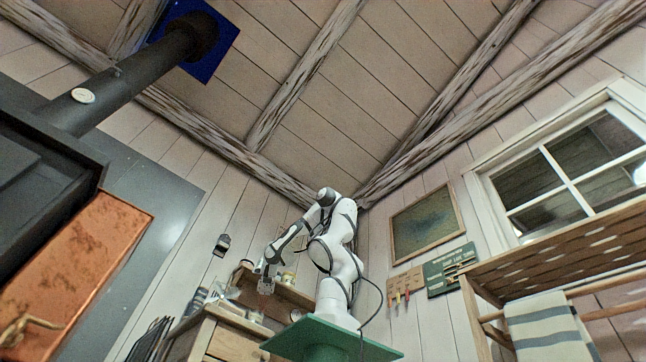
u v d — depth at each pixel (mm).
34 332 525
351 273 1130
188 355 957
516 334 847
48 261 590
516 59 1954
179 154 1869
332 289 1042
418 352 1379
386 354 882
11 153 577
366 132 2320
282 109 2028
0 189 546
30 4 1629
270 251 1443
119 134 1688
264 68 2054
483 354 890
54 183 621
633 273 728
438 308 1419
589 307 976
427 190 1958
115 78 1272
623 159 1170
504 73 1975
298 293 1692
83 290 599
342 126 2274
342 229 1225
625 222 834
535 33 1942
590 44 1460
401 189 2202
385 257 1930
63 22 1709
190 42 1769
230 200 1920
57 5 1766
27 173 601
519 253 979
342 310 966
